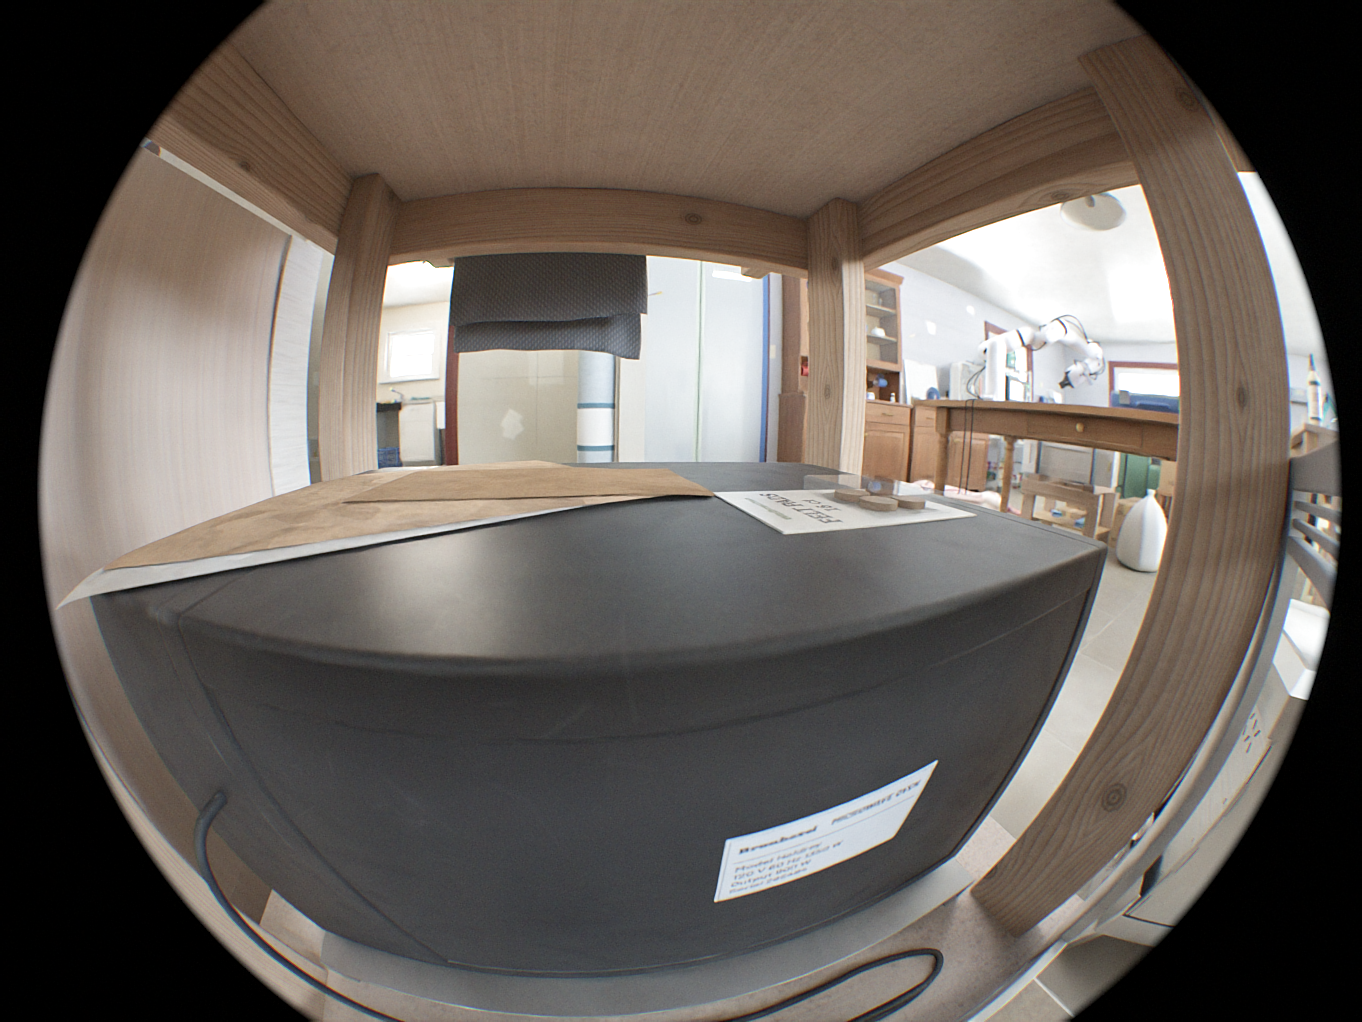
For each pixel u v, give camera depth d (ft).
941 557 0.472
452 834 0.259
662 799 0.303
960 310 12.159
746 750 0.312
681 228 1.521
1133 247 4.432
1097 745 0.435
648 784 0.295
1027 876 0.437
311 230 0.774
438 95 0.614
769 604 0.355
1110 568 4.335
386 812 0.237
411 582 0.346
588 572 0.419
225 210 0.474
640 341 1.925
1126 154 0.268
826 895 0.472
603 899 0.326
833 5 0.377
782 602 0.359
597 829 0.294
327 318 0.973
